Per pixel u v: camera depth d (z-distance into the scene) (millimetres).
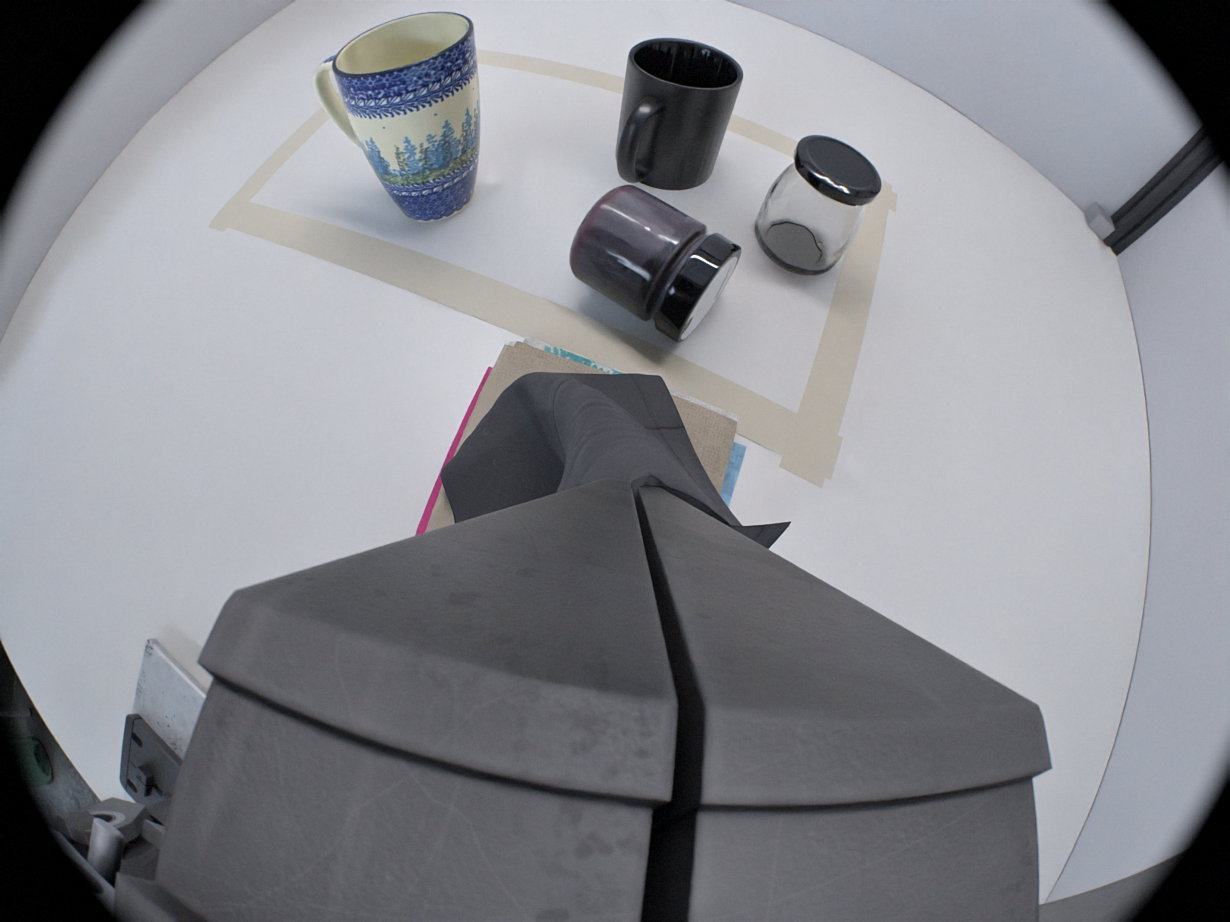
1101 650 297
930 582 296
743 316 329
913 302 353
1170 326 341
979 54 371
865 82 451
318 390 287
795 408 316
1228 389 233
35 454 238
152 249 303
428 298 310
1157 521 330
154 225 310
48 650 200
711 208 353
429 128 233
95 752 190
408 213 313
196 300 294
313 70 379
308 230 317
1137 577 321
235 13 360
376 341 299
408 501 277
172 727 208
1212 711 162
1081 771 266
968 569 301
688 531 68
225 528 258
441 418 291
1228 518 217
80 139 244
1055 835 249
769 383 318
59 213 281
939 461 319
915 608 291
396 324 304
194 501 259
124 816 109
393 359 297
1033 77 346
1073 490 331
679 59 294
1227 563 205
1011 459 329
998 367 350
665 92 264
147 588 238
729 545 64
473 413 270
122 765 180
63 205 281
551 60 394
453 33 218
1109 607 308
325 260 312
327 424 283
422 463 283
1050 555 312
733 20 459
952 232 387
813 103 416
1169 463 327
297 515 267
